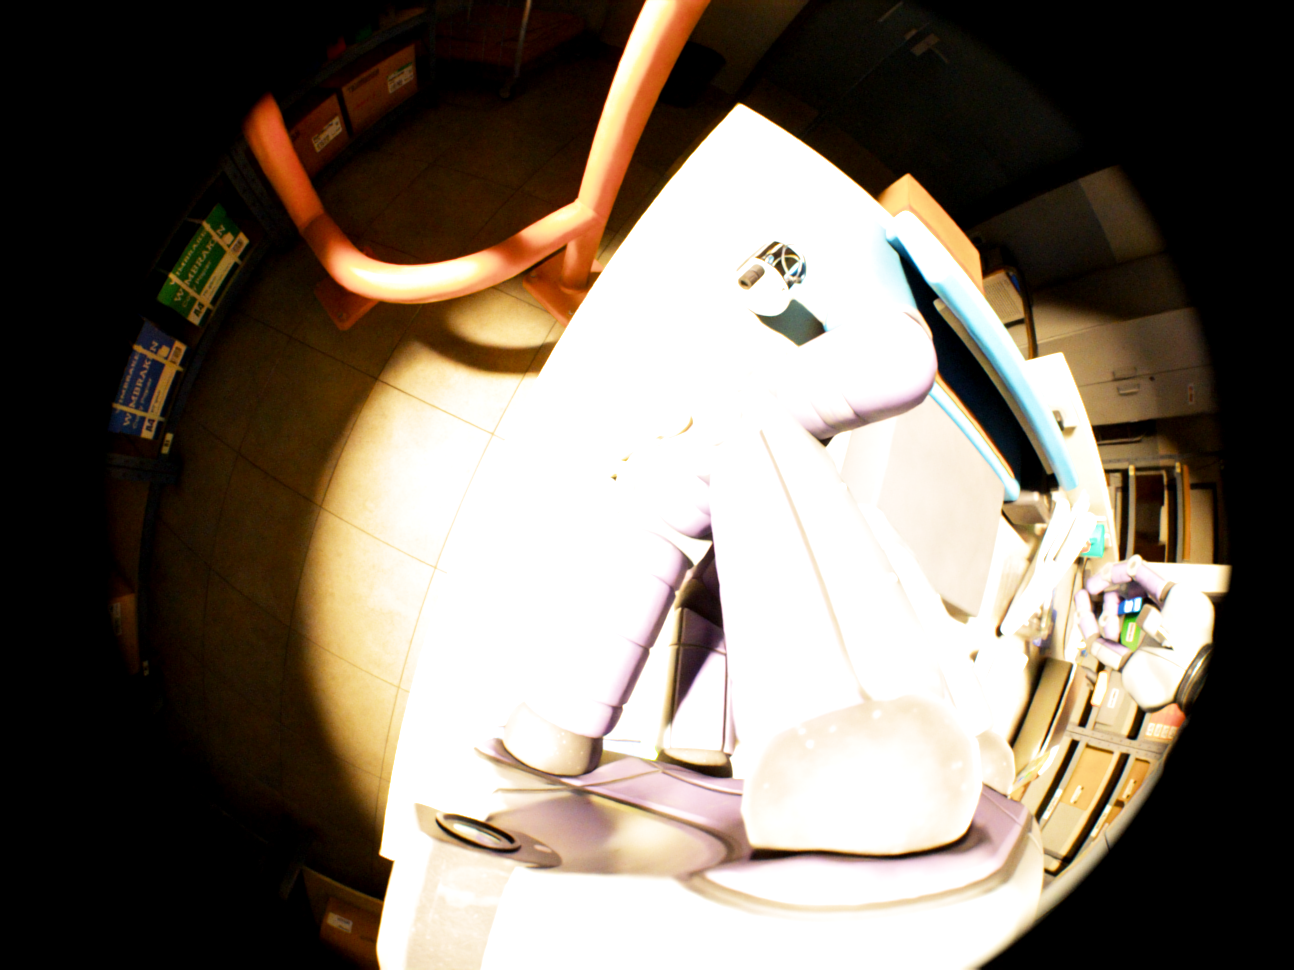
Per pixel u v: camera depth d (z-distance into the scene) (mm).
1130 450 1464
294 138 402
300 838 602
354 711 803
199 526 617
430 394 929
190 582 583
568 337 218
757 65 982
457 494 954
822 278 289
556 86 1024
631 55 303
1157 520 999
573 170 1062
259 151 200
